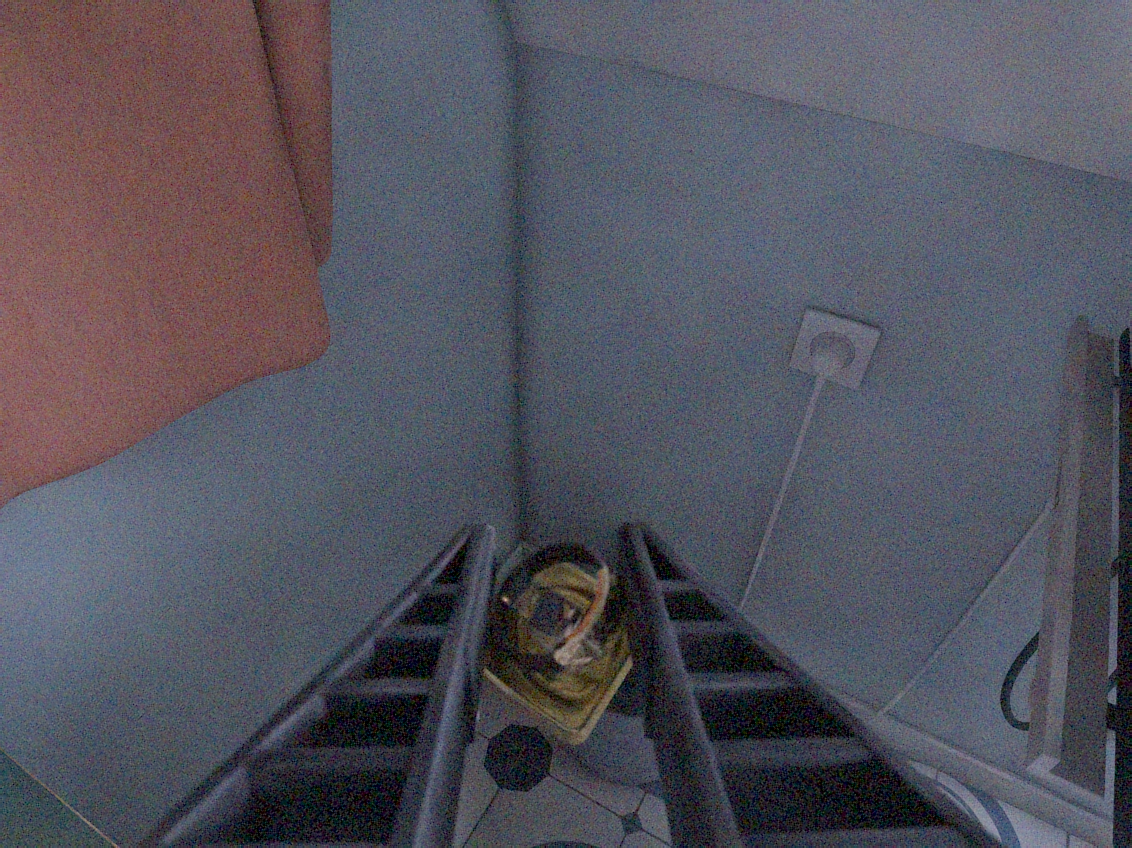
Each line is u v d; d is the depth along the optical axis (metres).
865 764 0.070
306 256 0.506
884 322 0.802
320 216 0.561
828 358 0.818
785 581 1.126
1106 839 1.098
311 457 0.771
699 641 0.092
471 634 0.093
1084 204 0.643
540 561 0.123
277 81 0.480
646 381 1.024
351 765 0.068
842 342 0.829
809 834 0.060
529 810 1.131
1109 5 0.510
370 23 0.625
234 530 0.707
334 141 0.639
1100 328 0.696
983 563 0.925
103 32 0.377
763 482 1.028
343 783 0.069
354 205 0.690
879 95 0.662
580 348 1.049
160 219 0.441
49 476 0.445
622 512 1.222
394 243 0.763
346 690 0.080
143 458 0.583
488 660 0.129
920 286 0.759
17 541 0.513
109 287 0.426
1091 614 0.388
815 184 0.750
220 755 0.818
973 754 1.149
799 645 1.201
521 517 1.380
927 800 0.063
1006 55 0.576
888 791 0.068
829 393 0.890
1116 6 0.509
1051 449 0.792
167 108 0.416
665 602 0.104
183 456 0.619
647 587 0.104
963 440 0.838
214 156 0.442
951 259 0.727
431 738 0.072
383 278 0.768
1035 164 0.644
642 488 1.162
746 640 0.091
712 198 0.815
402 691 0.080
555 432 1.186
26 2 0.341
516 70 0.839
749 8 0.649
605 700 0.130
